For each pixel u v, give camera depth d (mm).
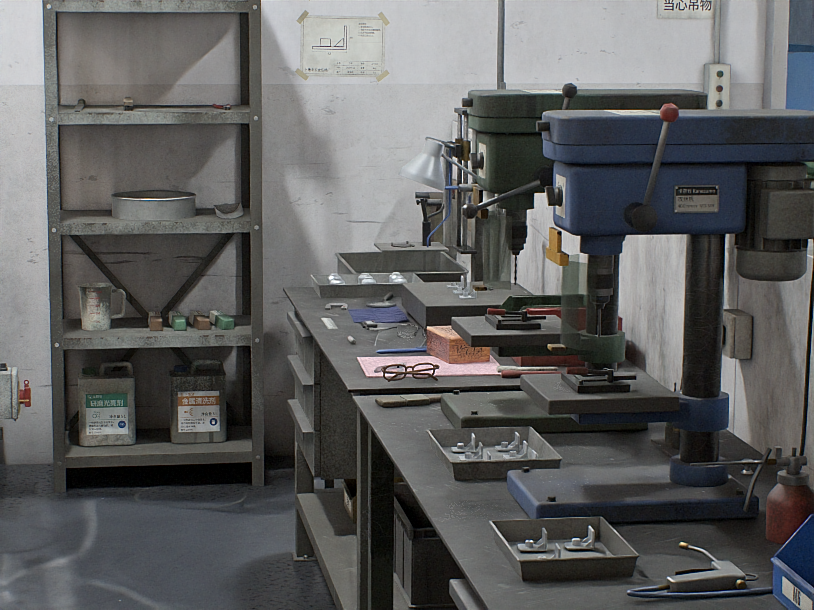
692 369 3344
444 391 4416
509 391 4137
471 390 4425
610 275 3300
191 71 6889
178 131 6915
